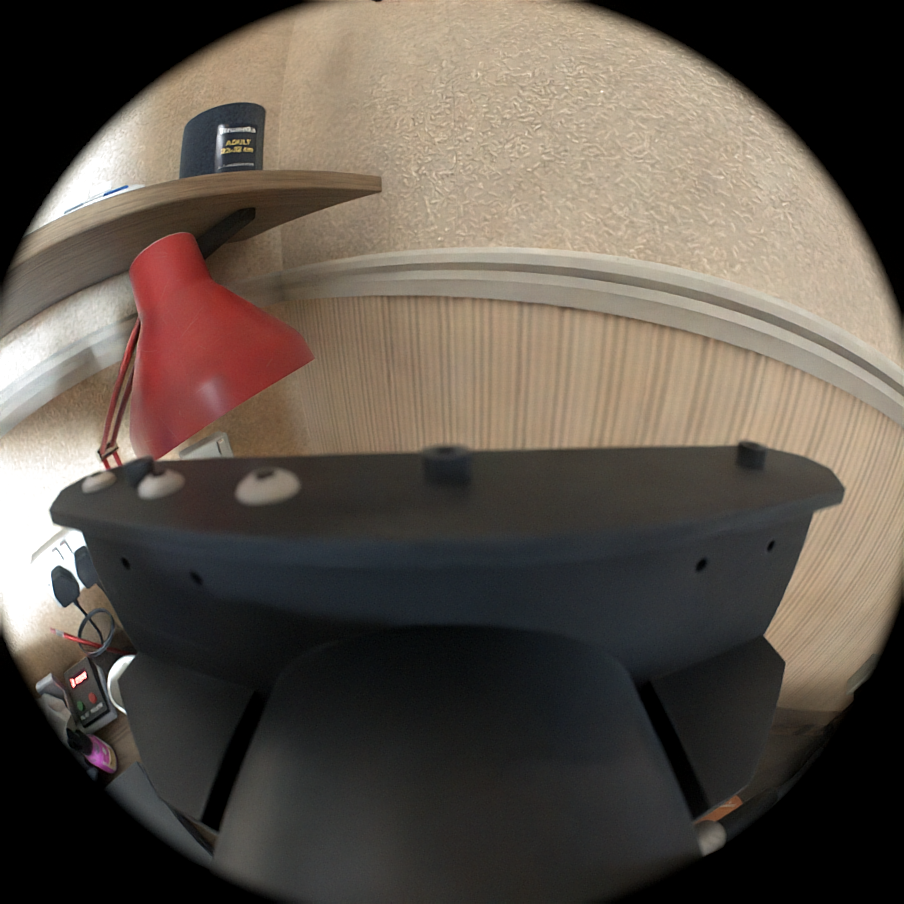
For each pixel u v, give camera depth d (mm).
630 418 330
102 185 140
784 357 202
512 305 347
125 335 317
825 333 154
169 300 144
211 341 146
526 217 292
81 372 273
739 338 225
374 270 400
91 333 266
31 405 206
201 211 190
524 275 313
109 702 225
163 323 141
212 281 169
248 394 153
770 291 190
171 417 135
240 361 150
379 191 286
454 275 352
